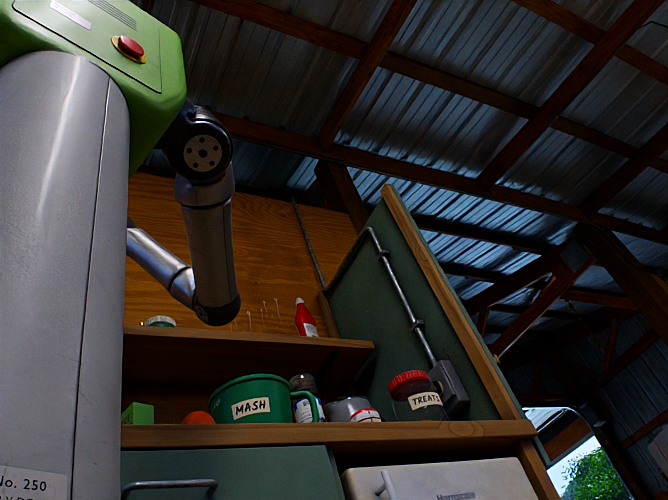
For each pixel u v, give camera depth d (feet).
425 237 14.650
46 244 1.055
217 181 2.776
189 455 2.503
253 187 11.684
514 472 3.331
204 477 2.453
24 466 0.737
